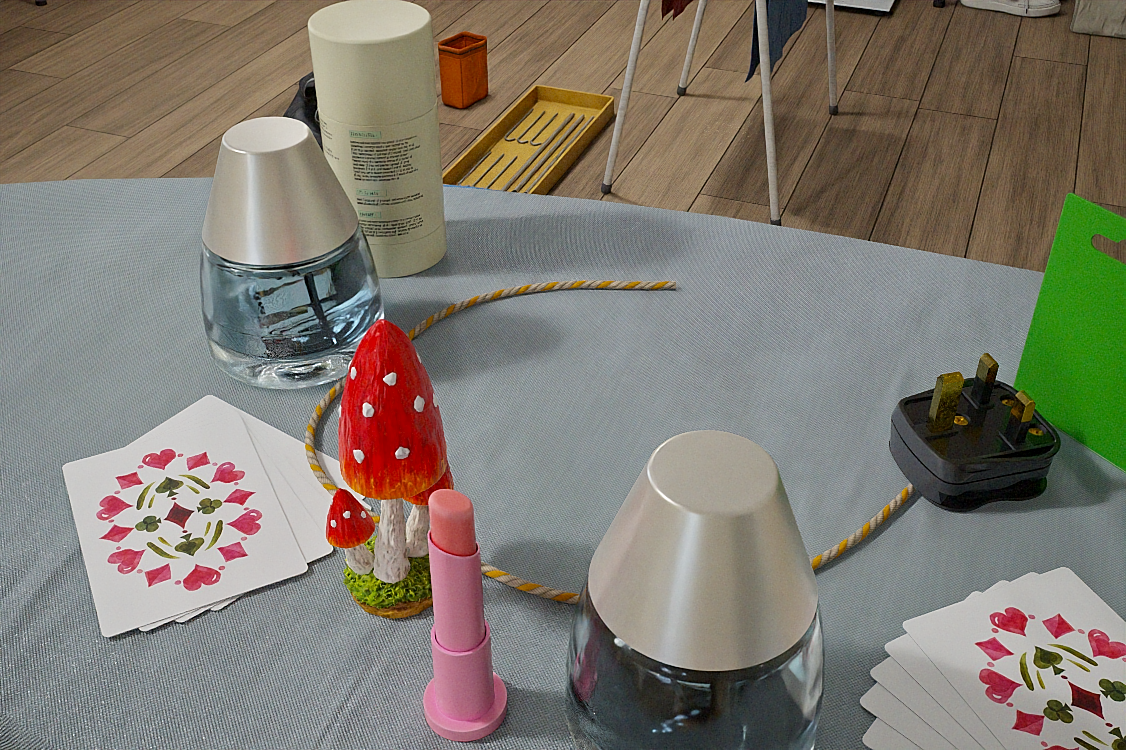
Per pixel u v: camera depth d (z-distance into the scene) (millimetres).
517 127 2725
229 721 338
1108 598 375
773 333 494
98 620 368
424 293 518
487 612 371
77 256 543
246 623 367
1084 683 346
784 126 2743
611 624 293
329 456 431
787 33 2485
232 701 343
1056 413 441
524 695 345
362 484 337
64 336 492
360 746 331
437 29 3238
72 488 414
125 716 339
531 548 393
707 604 279
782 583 284
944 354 481
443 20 3293
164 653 358
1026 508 409
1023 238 2331
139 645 360
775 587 283
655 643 285
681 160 2604
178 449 431
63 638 362
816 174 2550
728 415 450
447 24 3268
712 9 3362
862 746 331
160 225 566
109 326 498
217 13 3335
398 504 354
